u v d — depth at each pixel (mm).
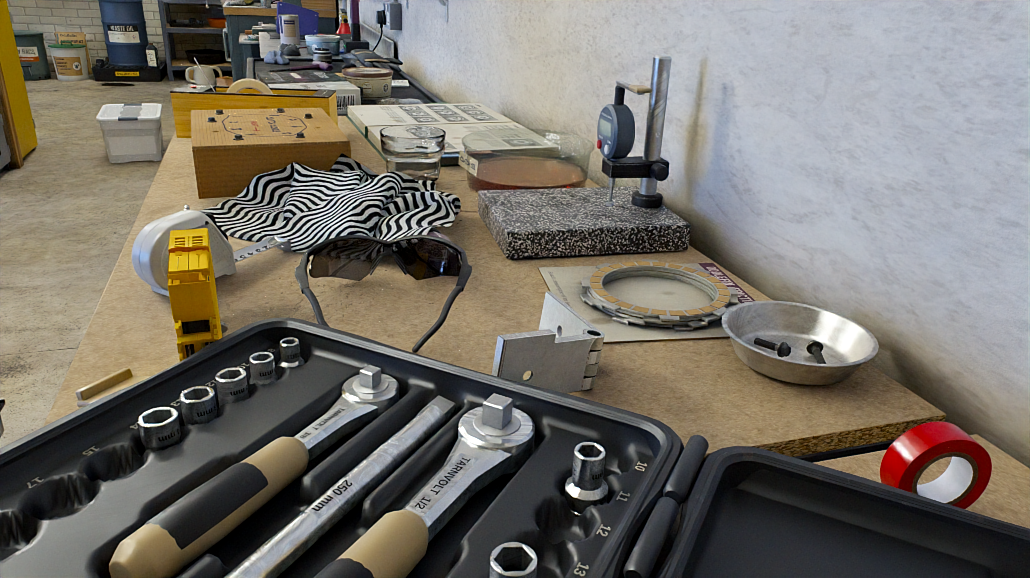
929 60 561
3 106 4225
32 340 2481
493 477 414
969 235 541
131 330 614
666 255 828
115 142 4516
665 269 759
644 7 964
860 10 621
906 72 582
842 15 640
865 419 534
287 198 944
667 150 938
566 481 404
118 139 4515
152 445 420
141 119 4499
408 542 345
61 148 4841
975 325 543
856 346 601
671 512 354
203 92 1231
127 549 332
